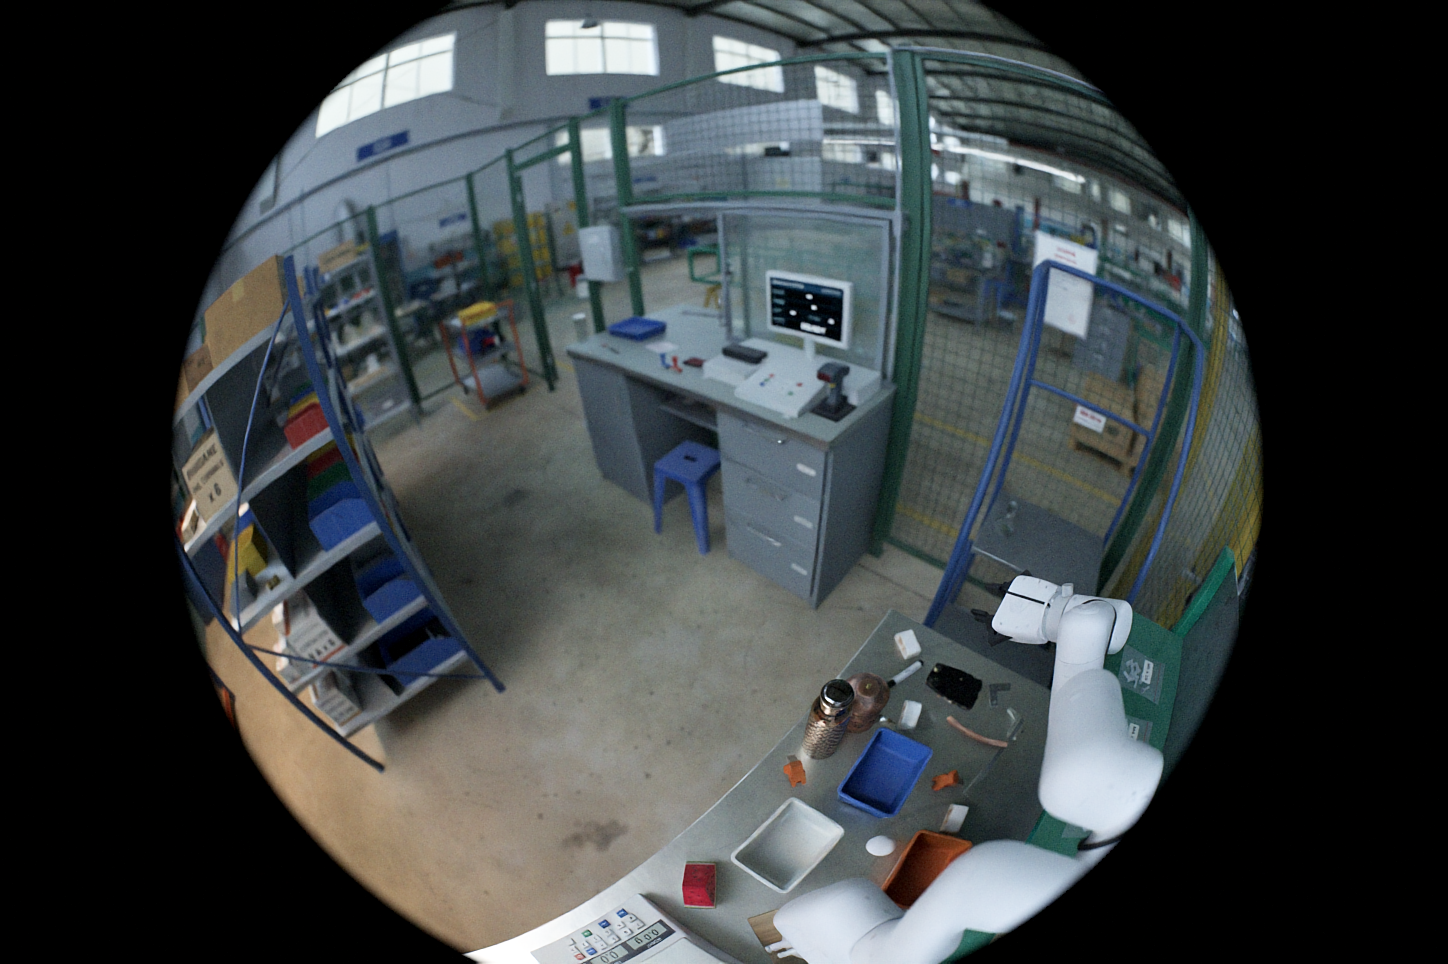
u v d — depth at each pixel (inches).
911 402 70.32
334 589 54.32
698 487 88.02
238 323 24.19
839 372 59.64
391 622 51.29
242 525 42.03
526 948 15.20
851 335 65.88
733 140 66.57
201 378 24.22
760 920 19.10
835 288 62.04
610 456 107.88
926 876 20.06
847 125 190.44
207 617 64.68
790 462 67.03
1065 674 15.56
